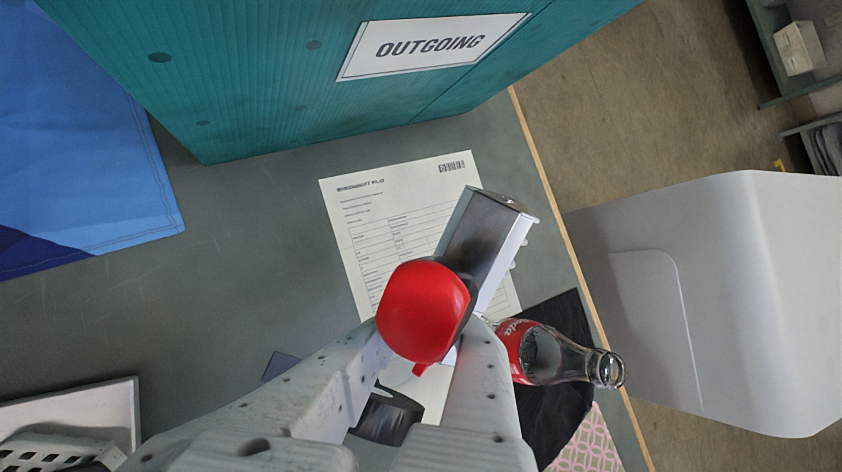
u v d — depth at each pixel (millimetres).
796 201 562
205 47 140
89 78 275
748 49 2559
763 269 499
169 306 273
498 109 442
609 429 432
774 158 2451
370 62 201
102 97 276
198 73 156
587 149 1682
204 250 289
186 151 295
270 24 139
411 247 363
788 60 2351
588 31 268
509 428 62
